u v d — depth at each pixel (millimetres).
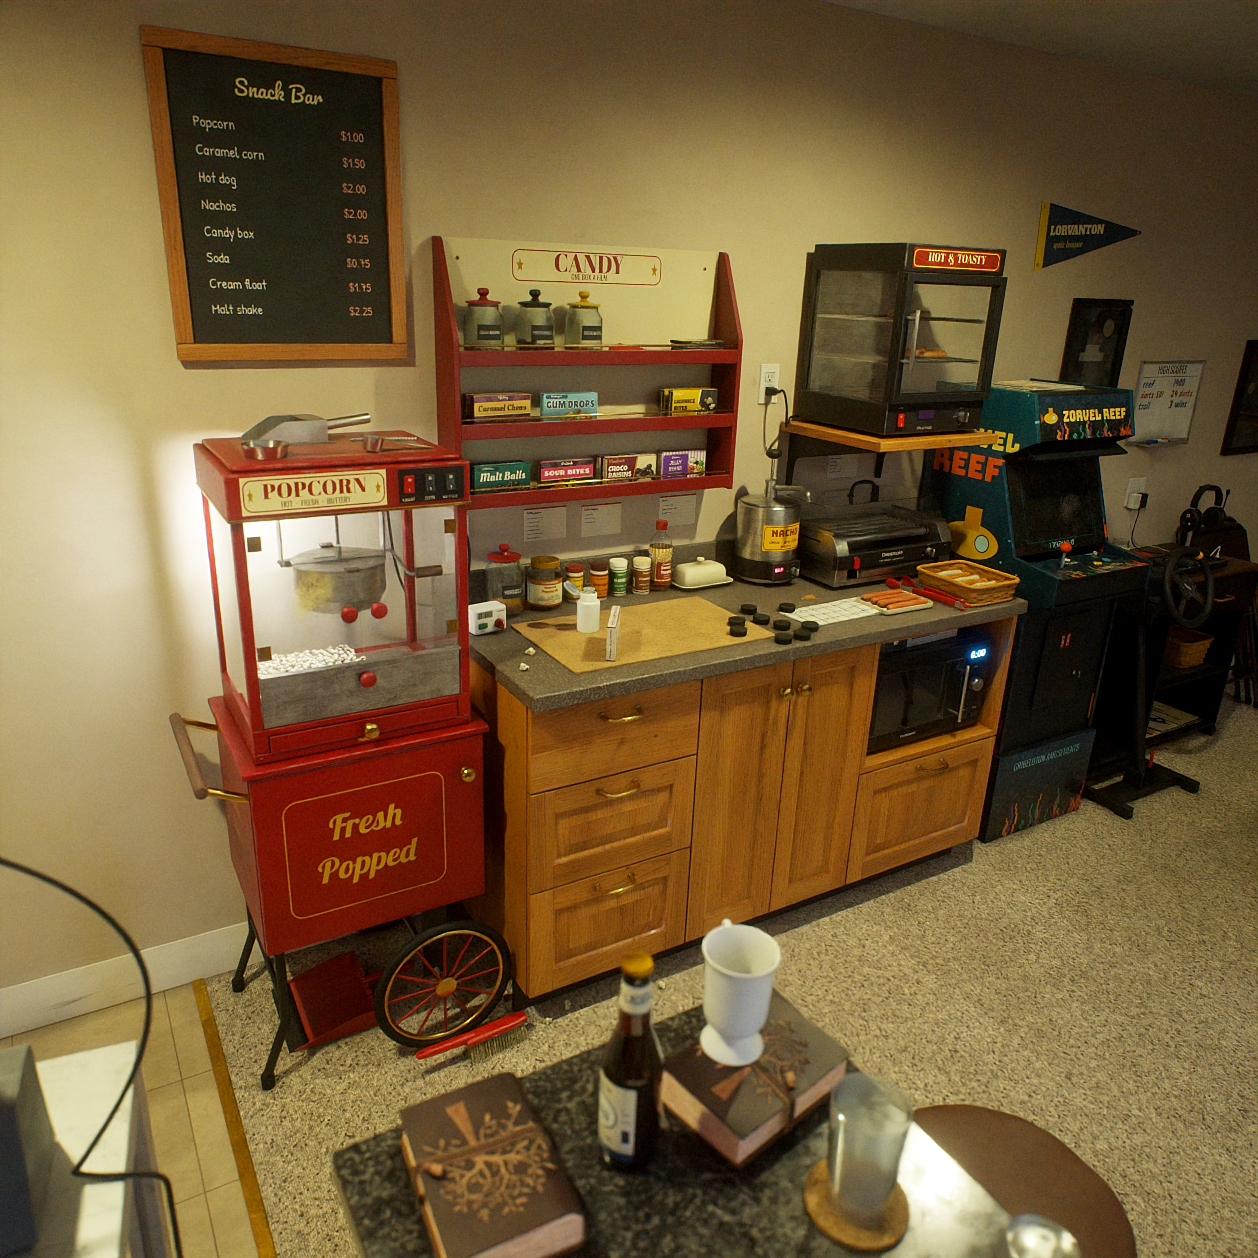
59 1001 2349
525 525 2611
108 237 1941
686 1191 942
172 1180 1963
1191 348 3882
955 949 2741
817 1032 1084
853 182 2811
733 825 2515
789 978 2602
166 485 2133
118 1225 931
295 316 2150
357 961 2534
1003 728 3149
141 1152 1161
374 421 2321
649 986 912
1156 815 3493
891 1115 1037
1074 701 3328
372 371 2283
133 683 2225
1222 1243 1914
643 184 2484
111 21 1839
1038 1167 1288
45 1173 959
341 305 2192
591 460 2540
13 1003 2294
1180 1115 2211
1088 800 3579
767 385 2871
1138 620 3390
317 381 2227
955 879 3068
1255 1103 2251
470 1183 889
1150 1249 1896
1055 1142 1329
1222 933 2853
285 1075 2230
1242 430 4234
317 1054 2293
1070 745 3355
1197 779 3767
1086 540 3200
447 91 2179
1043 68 3043
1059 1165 1293
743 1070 1026
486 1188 883
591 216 2440
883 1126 1023
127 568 2145
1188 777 3689
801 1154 987
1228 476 4310
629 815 2322
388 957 2625
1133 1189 2023
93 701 2193
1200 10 2542
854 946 2738
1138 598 3406
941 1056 2356
